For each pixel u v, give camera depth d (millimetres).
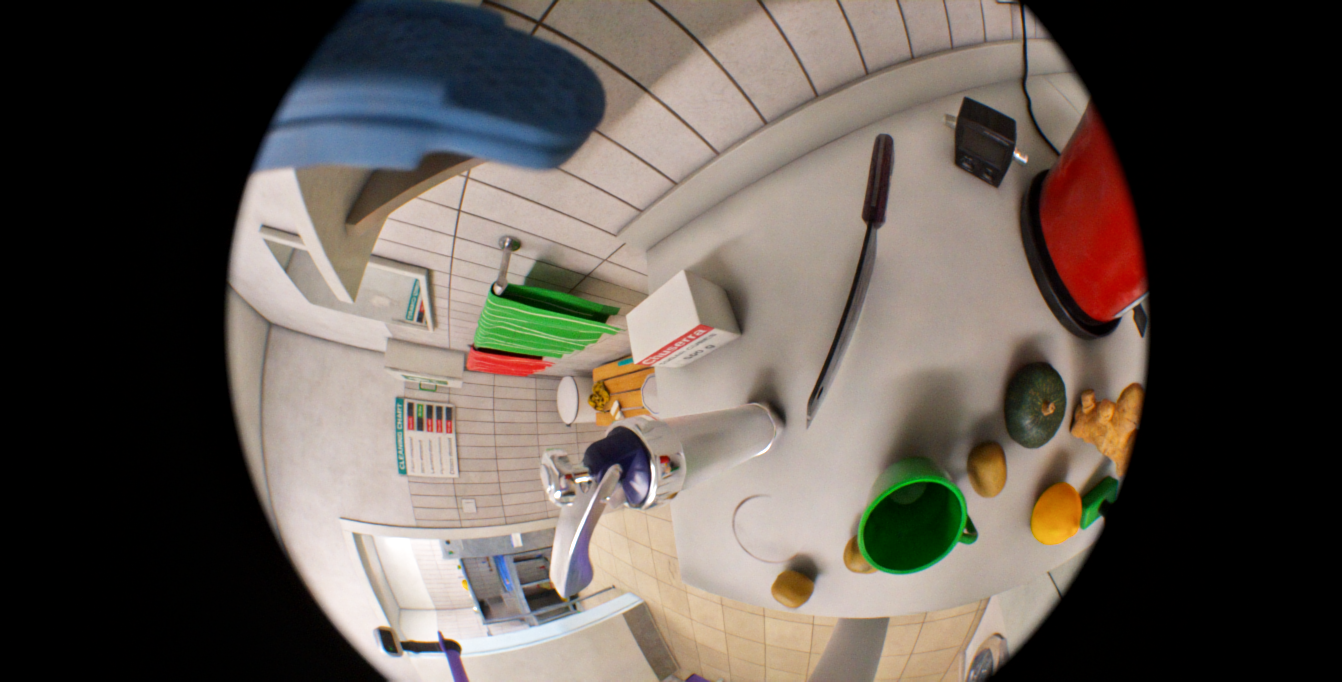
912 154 189
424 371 765
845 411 221
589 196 344
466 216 305
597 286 609
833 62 163
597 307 546
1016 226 104
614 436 140
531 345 631
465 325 691
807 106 218
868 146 228
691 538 305
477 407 1217
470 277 460
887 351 204
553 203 340
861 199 236
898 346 197
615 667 757
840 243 250
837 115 222
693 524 308
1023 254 101
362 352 683
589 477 119
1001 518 70
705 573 274
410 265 346
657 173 326
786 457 251
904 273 199
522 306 427
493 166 245
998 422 109
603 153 278
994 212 123
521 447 1351
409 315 495
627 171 314
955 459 133
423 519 671
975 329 142
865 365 217
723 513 284
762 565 229
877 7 78
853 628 183
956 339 156
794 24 128
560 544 119
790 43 152
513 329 505
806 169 287
